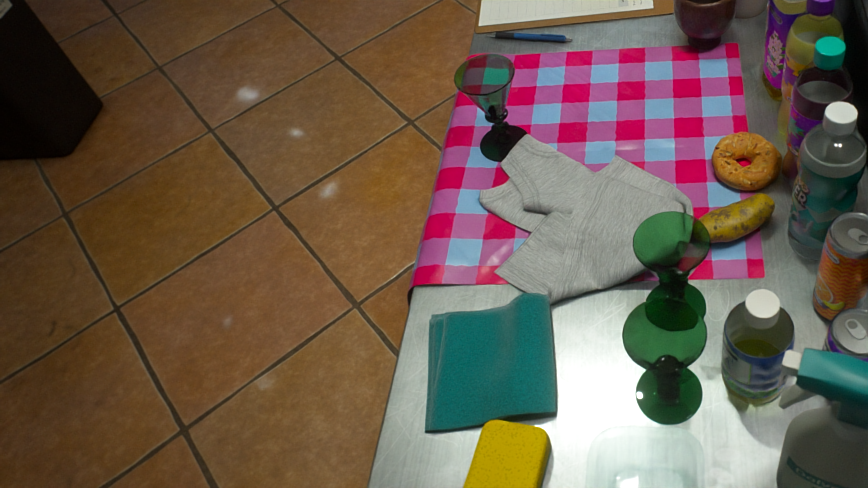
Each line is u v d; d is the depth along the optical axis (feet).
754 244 2.822
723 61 3.498
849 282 2.355
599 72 3.534
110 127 7.622
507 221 3.012
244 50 8.234
